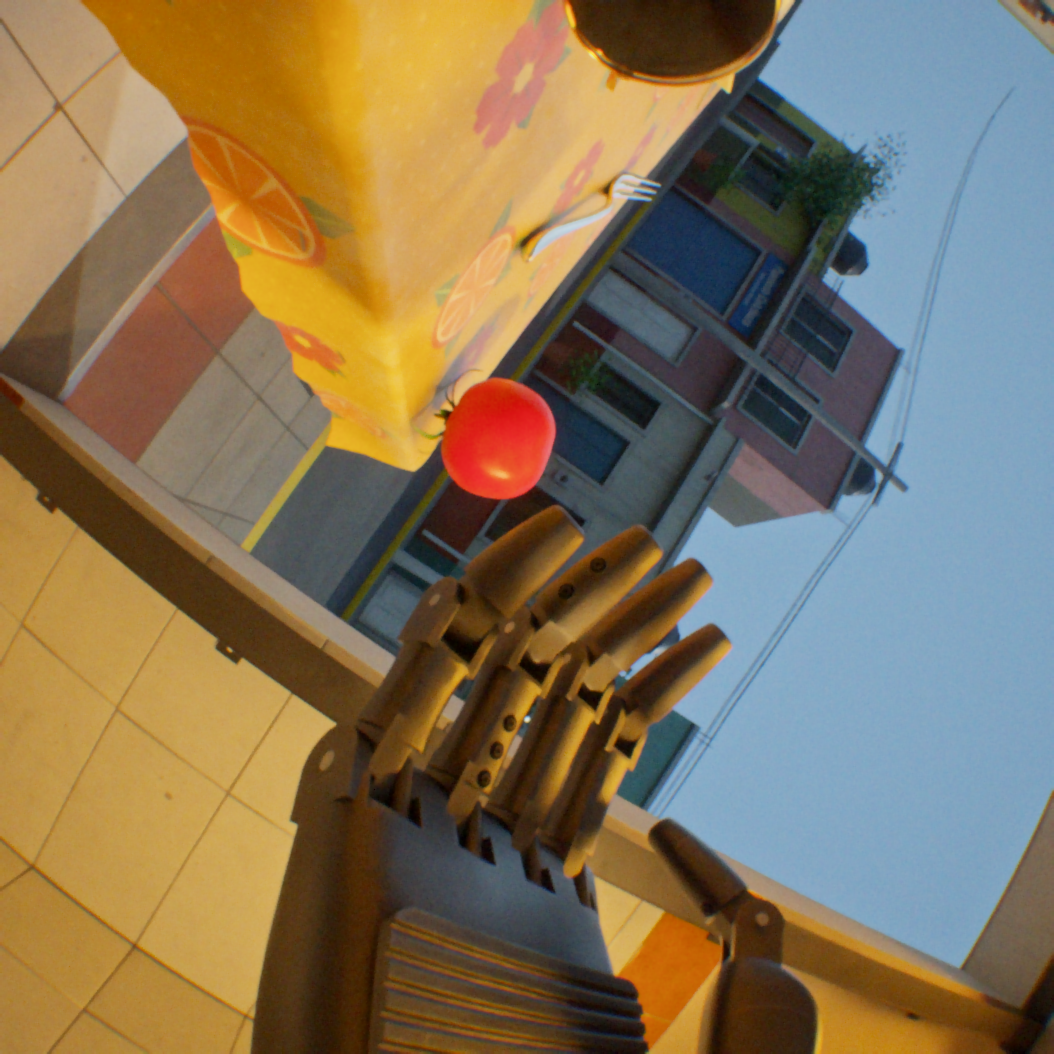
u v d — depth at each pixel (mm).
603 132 228
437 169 121
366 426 320
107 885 675
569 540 116
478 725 116
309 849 81
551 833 131
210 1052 576
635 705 147
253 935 702
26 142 541
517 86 124
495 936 84
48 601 705
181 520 810
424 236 142
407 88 87
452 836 97
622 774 143
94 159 664
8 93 467
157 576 666
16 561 702
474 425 265
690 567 139
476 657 116
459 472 277
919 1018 852
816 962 744
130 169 740
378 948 65
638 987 776
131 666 718
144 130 710
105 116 627
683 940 794
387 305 154
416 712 105
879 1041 834
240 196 125
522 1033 71
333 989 62
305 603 898
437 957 69
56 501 652
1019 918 1064
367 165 96
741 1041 88
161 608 734
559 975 86
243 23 65
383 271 136
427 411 299
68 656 703
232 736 731
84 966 567
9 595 695
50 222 665
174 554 672
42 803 671
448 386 301
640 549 127
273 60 71
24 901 587
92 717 700
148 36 73
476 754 113
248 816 723
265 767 734
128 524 666
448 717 784
